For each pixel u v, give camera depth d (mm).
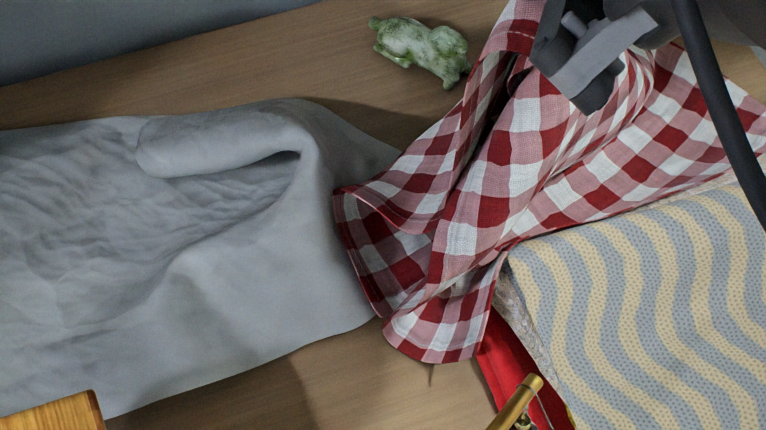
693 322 583
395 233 654
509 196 558
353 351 621
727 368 570
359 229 644
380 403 606
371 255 641
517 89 549
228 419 601
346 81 715
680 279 596
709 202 615
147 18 741
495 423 466
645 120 698
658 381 566
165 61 722
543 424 581
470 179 572
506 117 553
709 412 558
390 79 716
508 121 552
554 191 669
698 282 595
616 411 558
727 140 321
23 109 703
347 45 730
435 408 605
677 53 713
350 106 705
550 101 538
